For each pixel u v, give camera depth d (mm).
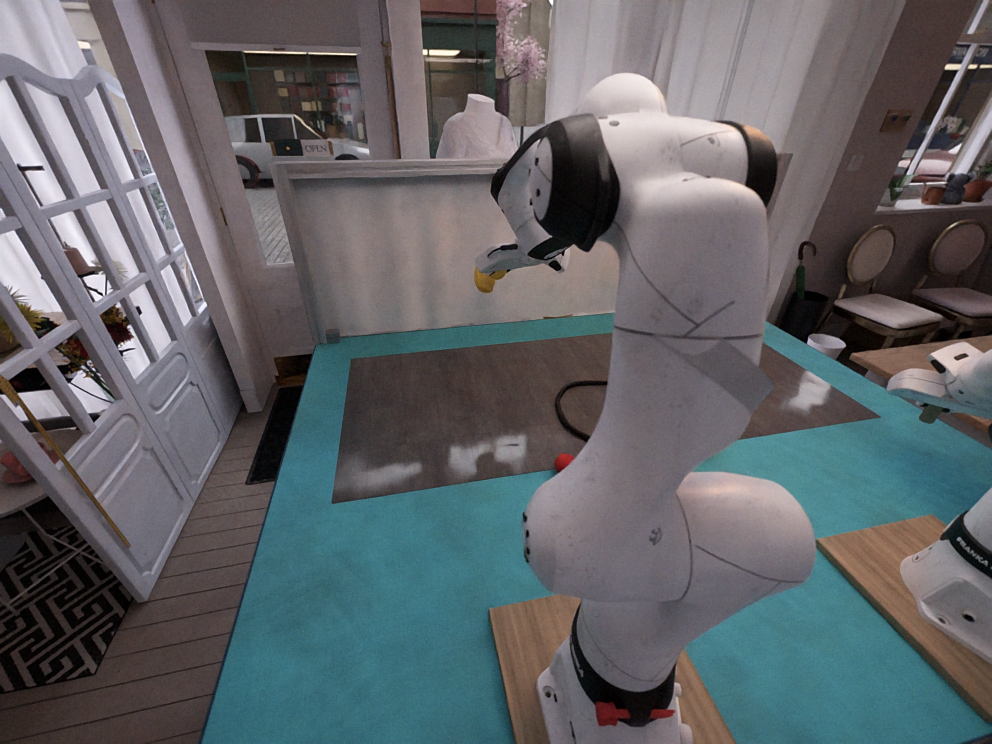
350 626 645
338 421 1063
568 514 342
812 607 672
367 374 1246
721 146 340
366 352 1359
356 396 1152
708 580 334
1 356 1518
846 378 1238
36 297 1920
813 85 2111
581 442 998
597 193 326
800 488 881
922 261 2979
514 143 1865
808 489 879
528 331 1488
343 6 1818
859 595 689
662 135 333
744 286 279
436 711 555
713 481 370
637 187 323
